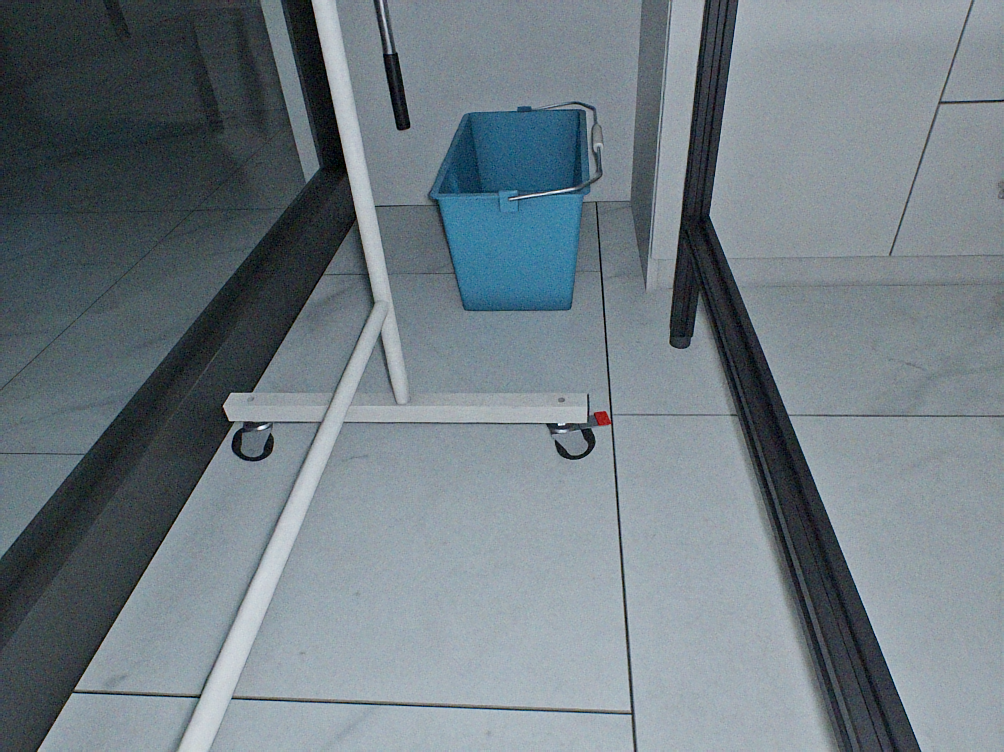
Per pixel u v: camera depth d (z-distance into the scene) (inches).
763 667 24.22
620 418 35.31
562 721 23.03
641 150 48.19
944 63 35.04
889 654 24.38
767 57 35.37
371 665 24.98
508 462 33.11
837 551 17.85
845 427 33.96
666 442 33.71
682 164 39.14
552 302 43.47
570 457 32.68
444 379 38.71
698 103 31.43
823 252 42.01
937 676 23.66
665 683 23.92
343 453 34.18
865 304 42.91
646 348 40.21
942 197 39.41
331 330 43.43
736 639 25.12
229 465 33.87
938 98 36.11
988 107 36.23
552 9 48.83
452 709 23.54
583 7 48.63
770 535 28.85
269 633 26.24
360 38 50.81
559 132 51.30
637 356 39.61
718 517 29.76
